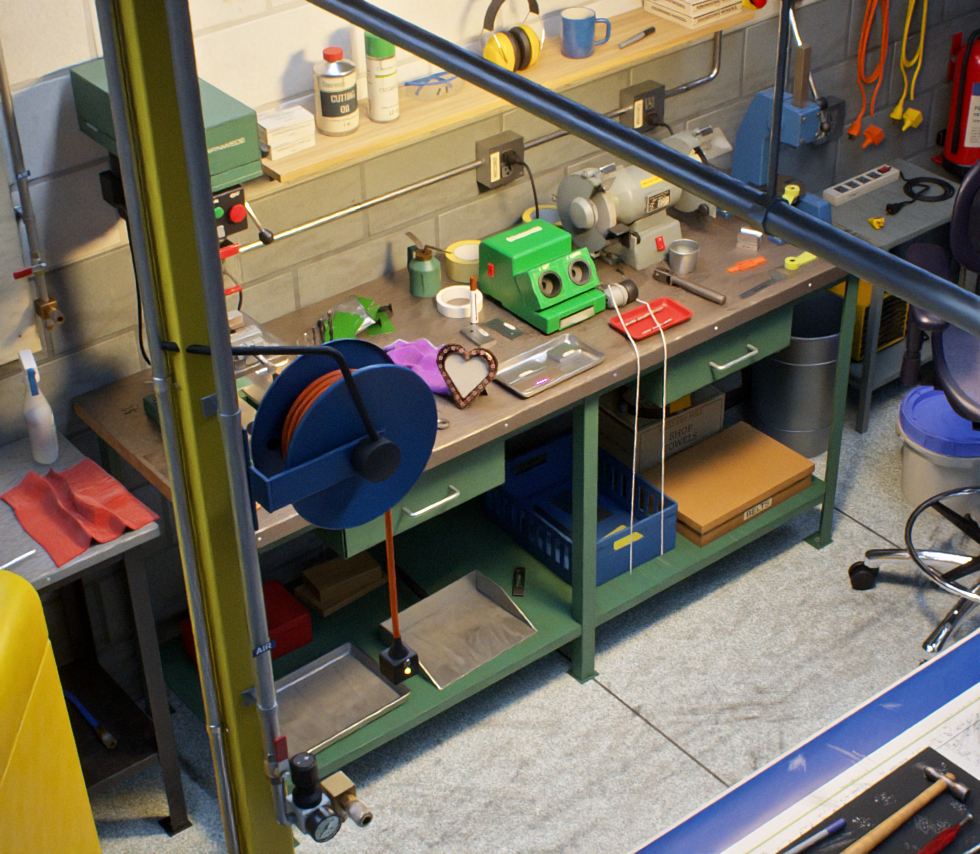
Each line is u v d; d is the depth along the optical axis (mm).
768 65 4713
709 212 4188
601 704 4271
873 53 4968
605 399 4739
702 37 4508
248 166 3284
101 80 3370
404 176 4099
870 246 1032
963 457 4691
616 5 4273
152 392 3793
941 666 3147
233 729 2154
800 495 4636
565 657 4411
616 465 4547
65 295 3672
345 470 2012
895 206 4941
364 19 1357
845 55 4897
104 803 4046
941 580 4256
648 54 4124
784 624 4493
